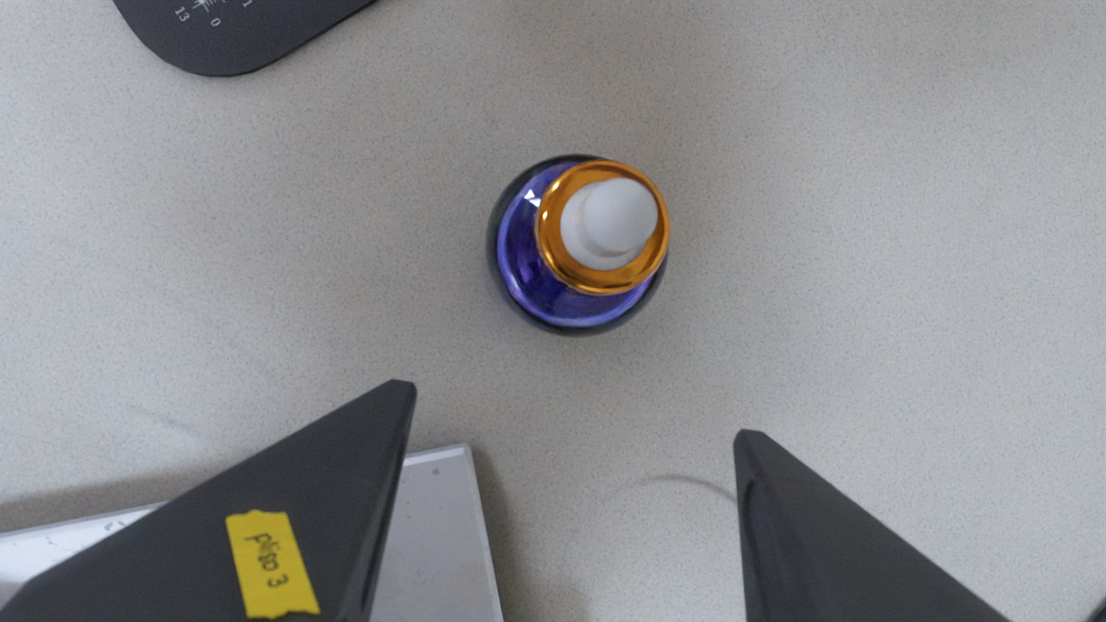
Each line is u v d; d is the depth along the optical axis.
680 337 0.223
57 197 0.212
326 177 0.217
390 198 0.218
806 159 0.226
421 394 0.218
